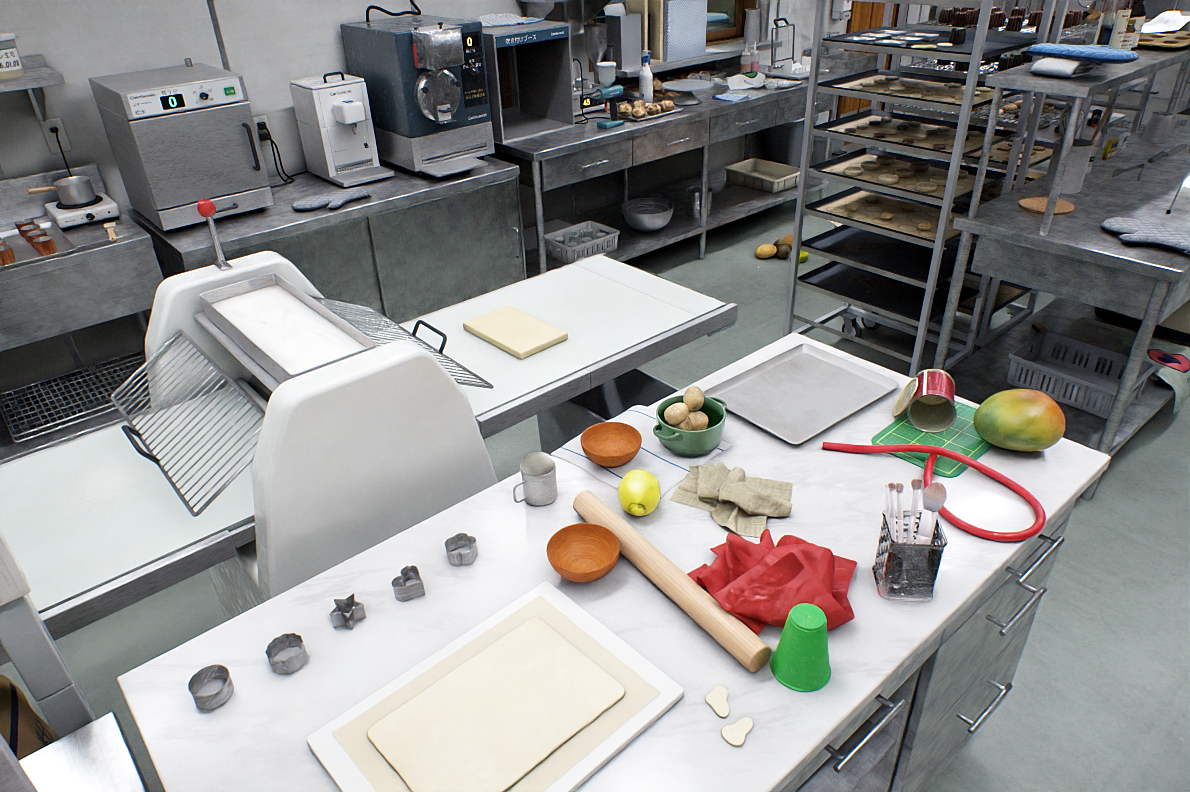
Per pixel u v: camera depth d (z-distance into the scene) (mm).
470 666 1158
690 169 5427
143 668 1202
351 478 1442
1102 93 3727
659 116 4146
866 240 3386
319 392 1336
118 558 1367
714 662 1172
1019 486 1465
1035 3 5936
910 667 1309
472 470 1628
